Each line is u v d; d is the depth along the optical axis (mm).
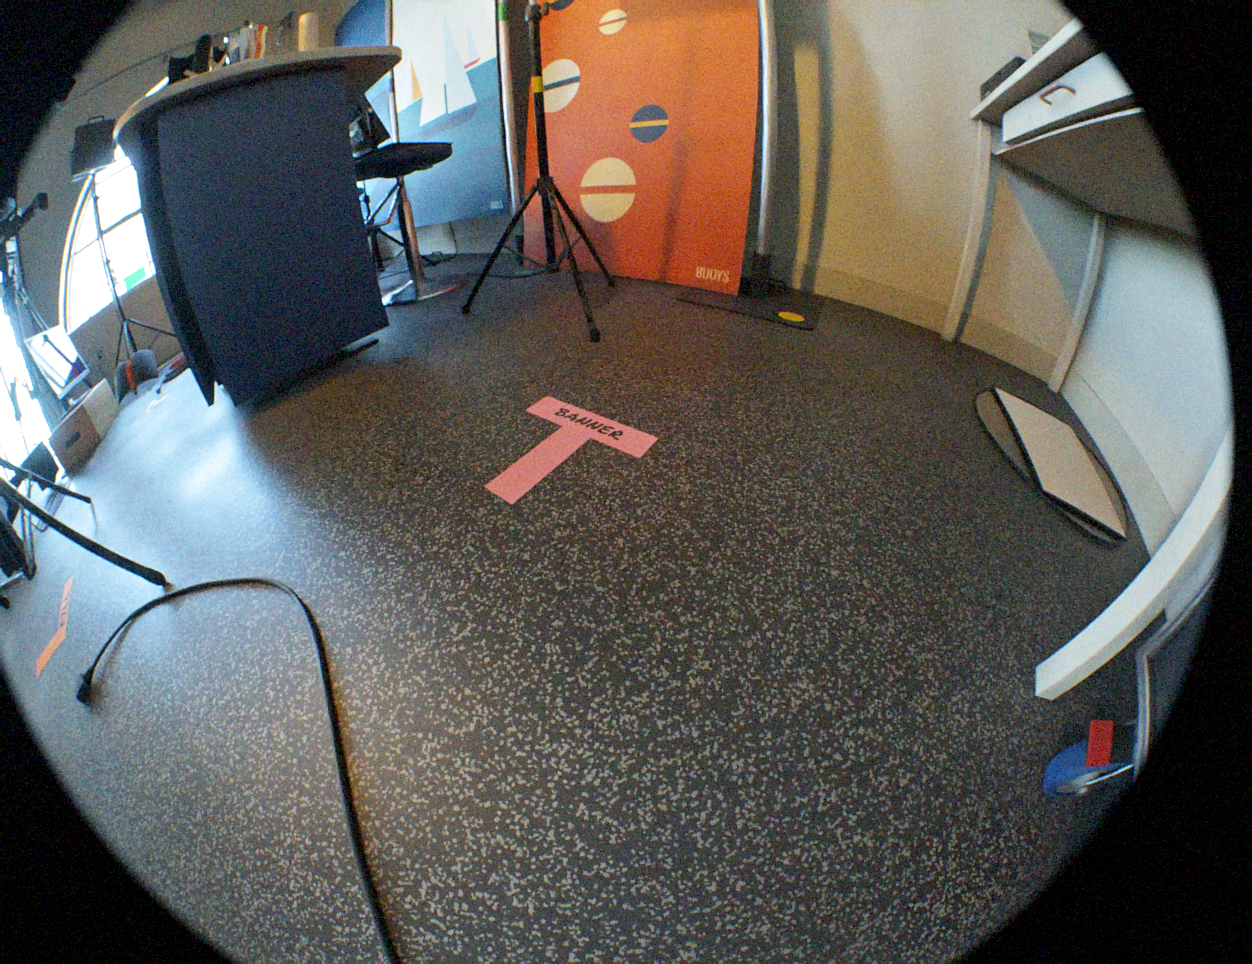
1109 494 250
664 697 234
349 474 451
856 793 143
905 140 626
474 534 369
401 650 263
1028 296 582
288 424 571
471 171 1354
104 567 242
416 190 1631
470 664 258
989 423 464
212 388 573
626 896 114
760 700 222
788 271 1114
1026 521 290
